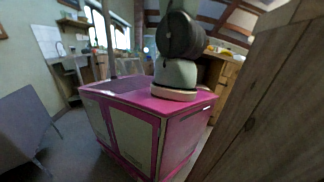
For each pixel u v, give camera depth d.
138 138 0.416
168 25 0.141
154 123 0.305
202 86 1.054
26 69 0.592
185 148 0.609
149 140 0.378
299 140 0.073
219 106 1.087
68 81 1.277
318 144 0.052
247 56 0.128
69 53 0.995
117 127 0.468
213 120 1.280
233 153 0.222
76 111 1.513
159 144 0.365
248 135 0.170
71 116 1.415
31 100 0.511
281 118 0.094
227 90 0.890
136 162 0.586
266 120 0.122
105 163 0.925
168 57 0.218
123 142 0.532
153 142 0.373
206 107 0.436
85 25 0.834
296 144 0.077
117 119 0.420
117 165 0.922
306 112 0.059
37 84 0.811
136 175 0.703
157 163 0.457
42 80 0.849
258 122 0.140
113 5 1.058
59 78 1.085
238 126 0.201
